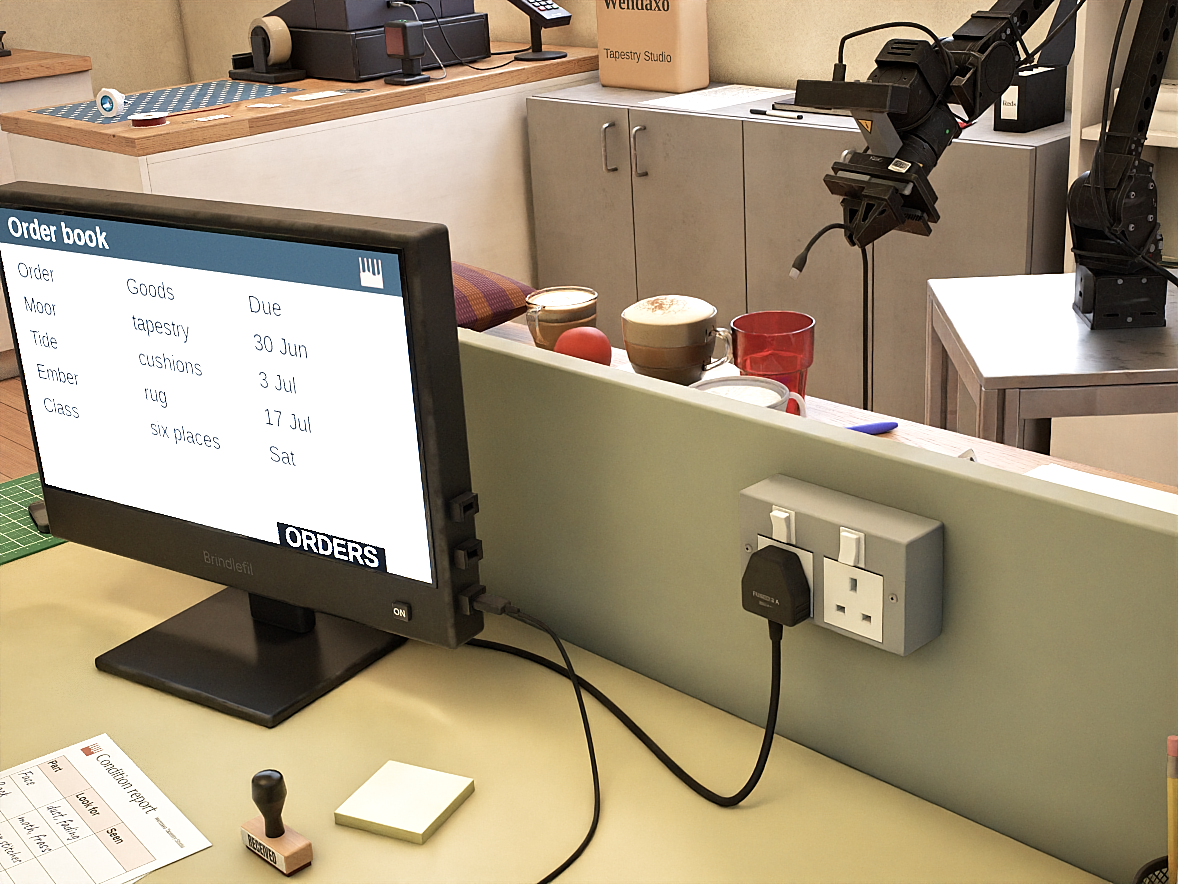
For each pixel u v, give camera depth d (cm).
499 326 195.1
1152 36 187.4
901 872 108.7
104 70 523.9
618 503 132.6
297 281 122.9
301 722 132.2
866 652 117.0
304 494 130.6
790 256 326.5
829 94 157.9
